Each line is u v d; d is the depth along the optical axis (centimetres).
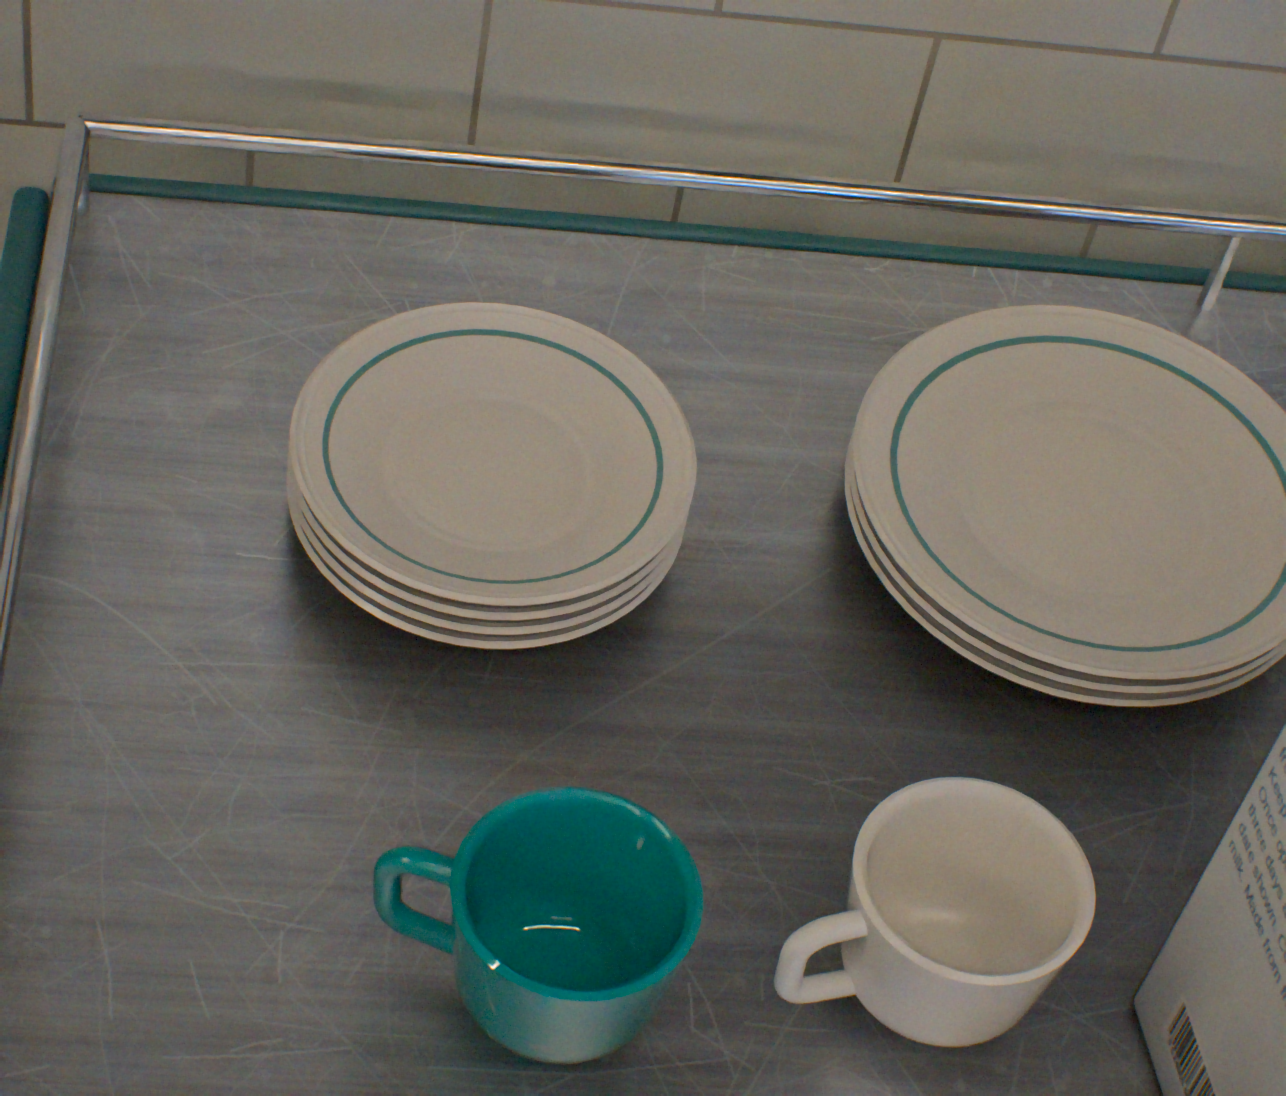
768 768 76.4
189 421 81.6
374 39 90.5
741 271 89.1
